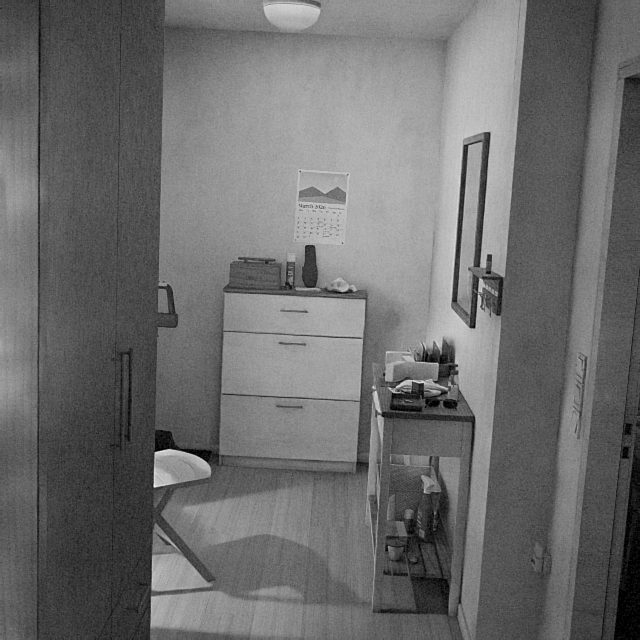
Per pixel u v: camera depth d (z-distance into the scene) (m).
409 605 3.698
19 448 1.793
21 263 1.737
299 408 5.260
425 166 5.286
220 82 5.239
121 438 2.303
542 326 3.075
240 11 4.590
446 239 4.706
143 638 2.903
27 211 1.722
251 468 5.333
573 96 2.960
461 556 3.578
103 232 2.137
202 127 5.279
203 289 5.421
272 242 5.371
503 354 3.092
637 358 2.686
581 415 2.836
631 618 3.084
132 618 2.712
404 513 4.006
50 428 1.805
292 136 5.276
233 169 5.312
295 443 5.292
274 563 4.035
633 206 2.605
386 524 3.567
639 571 3.031
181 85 5.246
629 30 2.560
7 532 1.820
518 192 3.010
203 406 5.529
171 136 5.291
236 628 3.439
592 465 2.722
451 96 4.814
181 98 5.257
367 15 4.524
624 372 2.677
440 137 5.241
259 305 5.175
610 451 2.714
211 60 5.221
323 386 5.238
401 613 3.626
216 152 5.299
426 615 3.619
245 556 4.094
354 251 5.369
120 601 2.533
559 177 3.000
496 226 3.259
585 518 2.747
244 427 5.284
